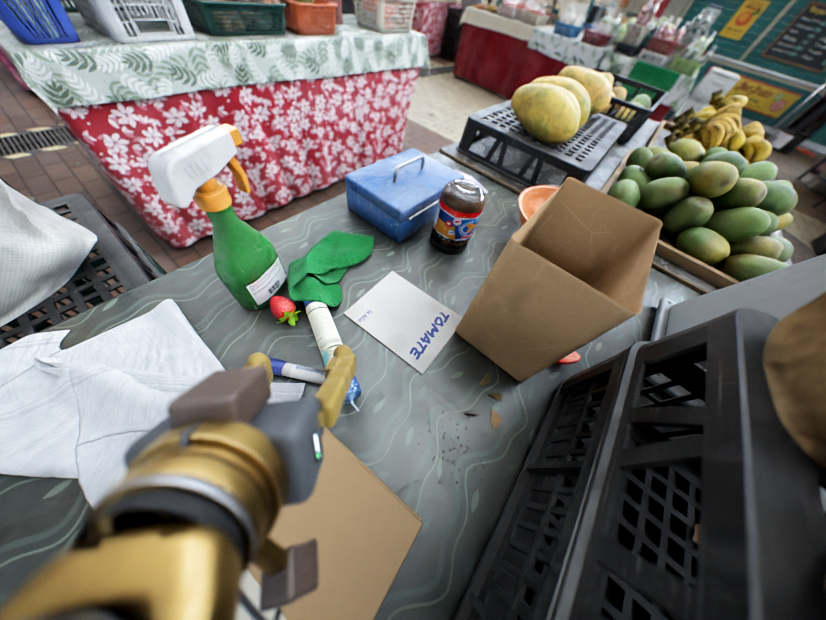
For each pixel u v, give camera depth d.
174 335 0.335
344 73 1.597
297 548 0.146
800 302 0.300
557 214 0.385
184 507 0.086
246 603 0.115
